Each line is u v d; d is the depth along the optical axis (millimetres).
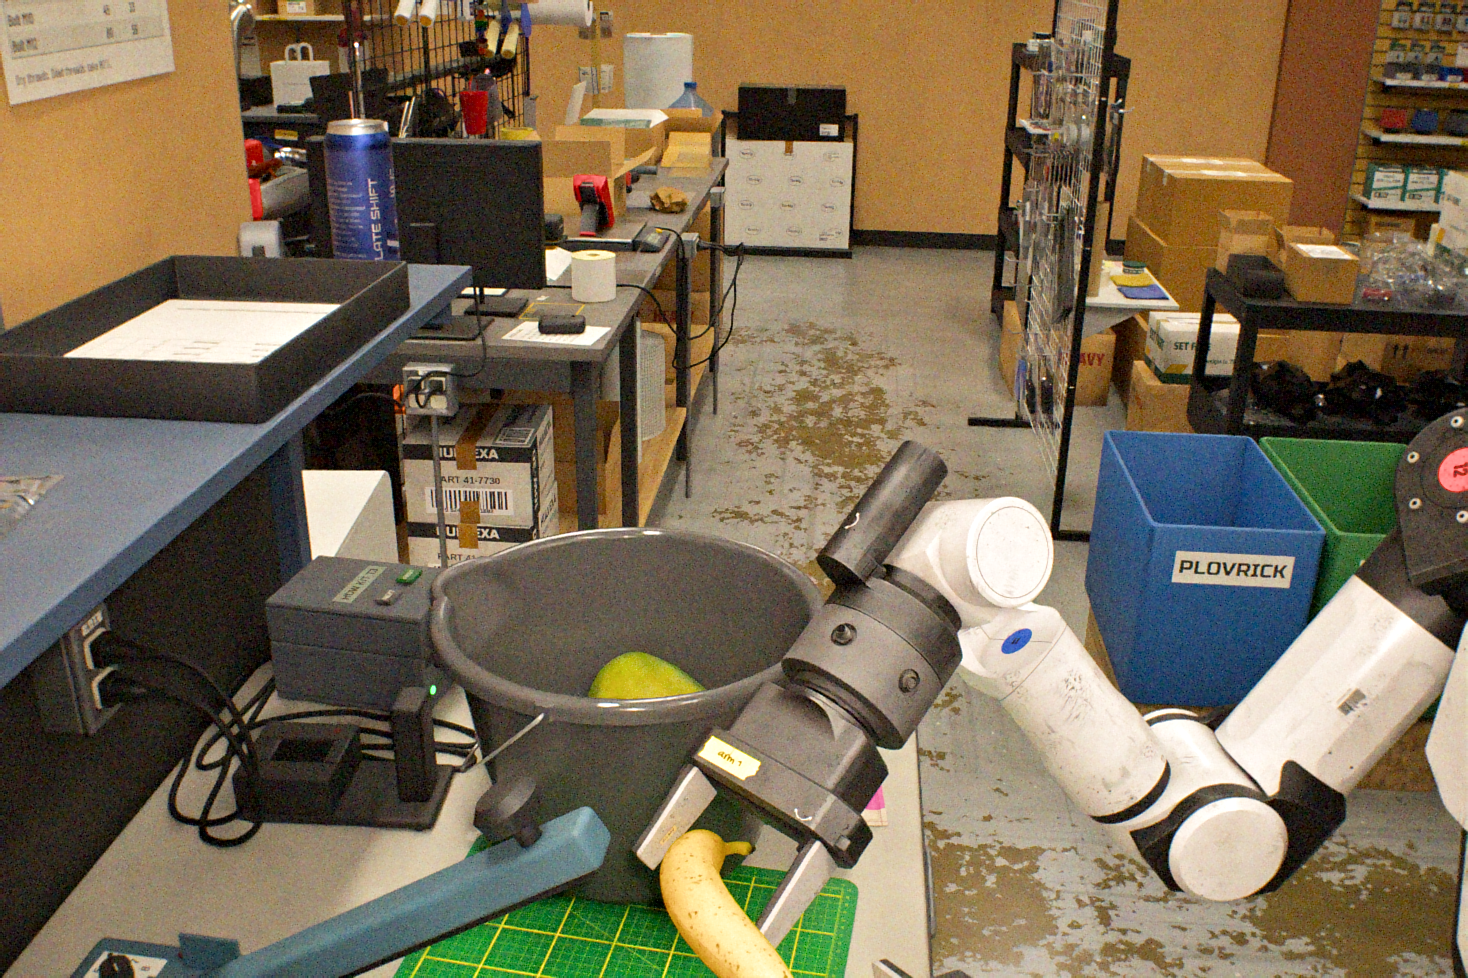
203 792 1287
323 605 1395
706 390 5395
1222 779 839
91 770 1194
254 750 1135
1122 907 2491
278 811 1233
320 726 1302
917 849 1228
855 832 714
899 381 5553
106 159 1170
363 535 2017
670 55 6037
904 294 6973
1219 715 916
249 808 1233
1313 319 3344
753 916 1133
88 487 819
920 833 1252
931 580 779
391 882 1170
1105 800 846
